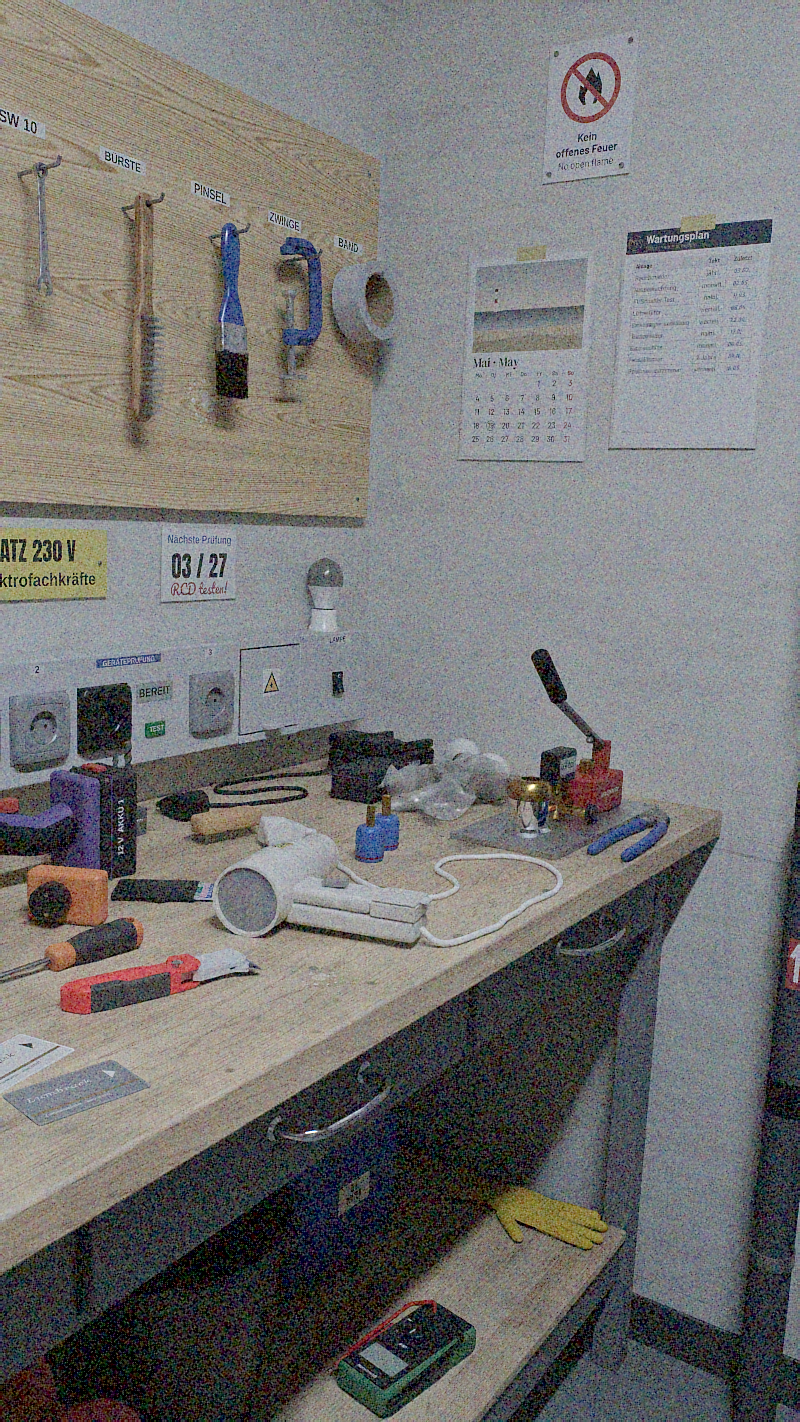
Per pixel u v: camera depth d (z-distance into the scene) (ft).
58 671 4.588
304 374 5.820
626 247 5.583
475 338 6.071
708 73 5.295
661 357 5.554
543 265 5.820
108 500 4.866
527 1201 5.977
